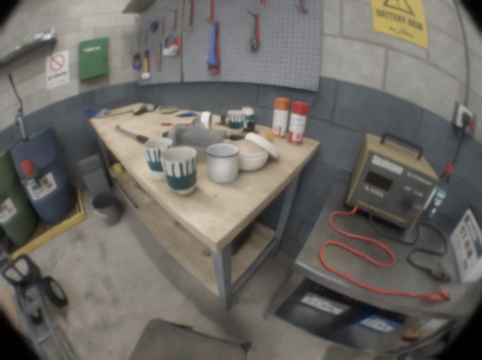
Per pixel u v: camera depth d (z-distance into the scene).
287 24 0.581
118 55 1.457
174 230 1.062
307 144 0.712
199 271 0.820
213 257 0.475
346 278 0.289
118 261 0.985
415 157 0.377
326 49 0.558
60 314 0.376
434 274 0.189
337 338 0.457
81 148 1.510
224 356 0.232
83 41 0.935
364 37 0.428
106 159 1.661
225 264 0.477
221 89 1.001
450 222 0.329
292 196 0.860
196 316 0.750
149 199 1.311
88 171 1.365
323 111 0.690
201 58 0.965
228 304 0.730
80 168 1.306
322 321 0.569
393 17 0.286
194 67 1.033
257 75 0.794
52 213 0.939
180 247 0.949
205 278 0.786
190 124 0.872
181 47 1.050
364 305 0.573
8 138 0.558
